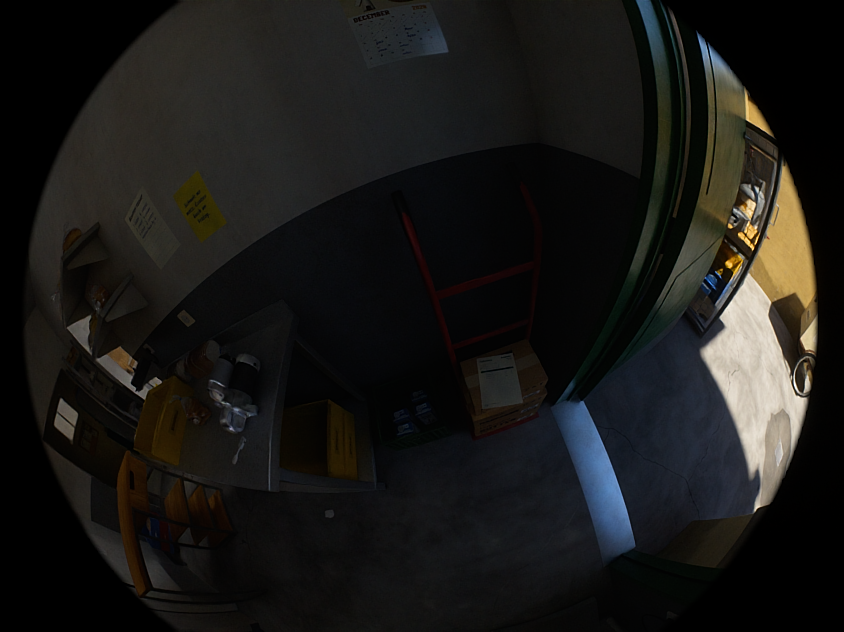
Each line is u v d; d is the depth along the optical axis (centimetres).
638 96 13.1
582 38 12.0
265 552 76.6
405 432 106.2
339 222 62.0
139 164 21.3
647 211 26.9
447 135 48.7
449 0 16.5
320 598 54.4
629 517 50.3
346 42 24.7
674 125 12.0
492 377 81.5
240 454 46.0
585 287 60.0
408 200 61.3
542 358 114.0
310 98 34.4
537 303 101.7
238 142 36.0
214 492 111.1
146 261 44.6
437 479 102.9
